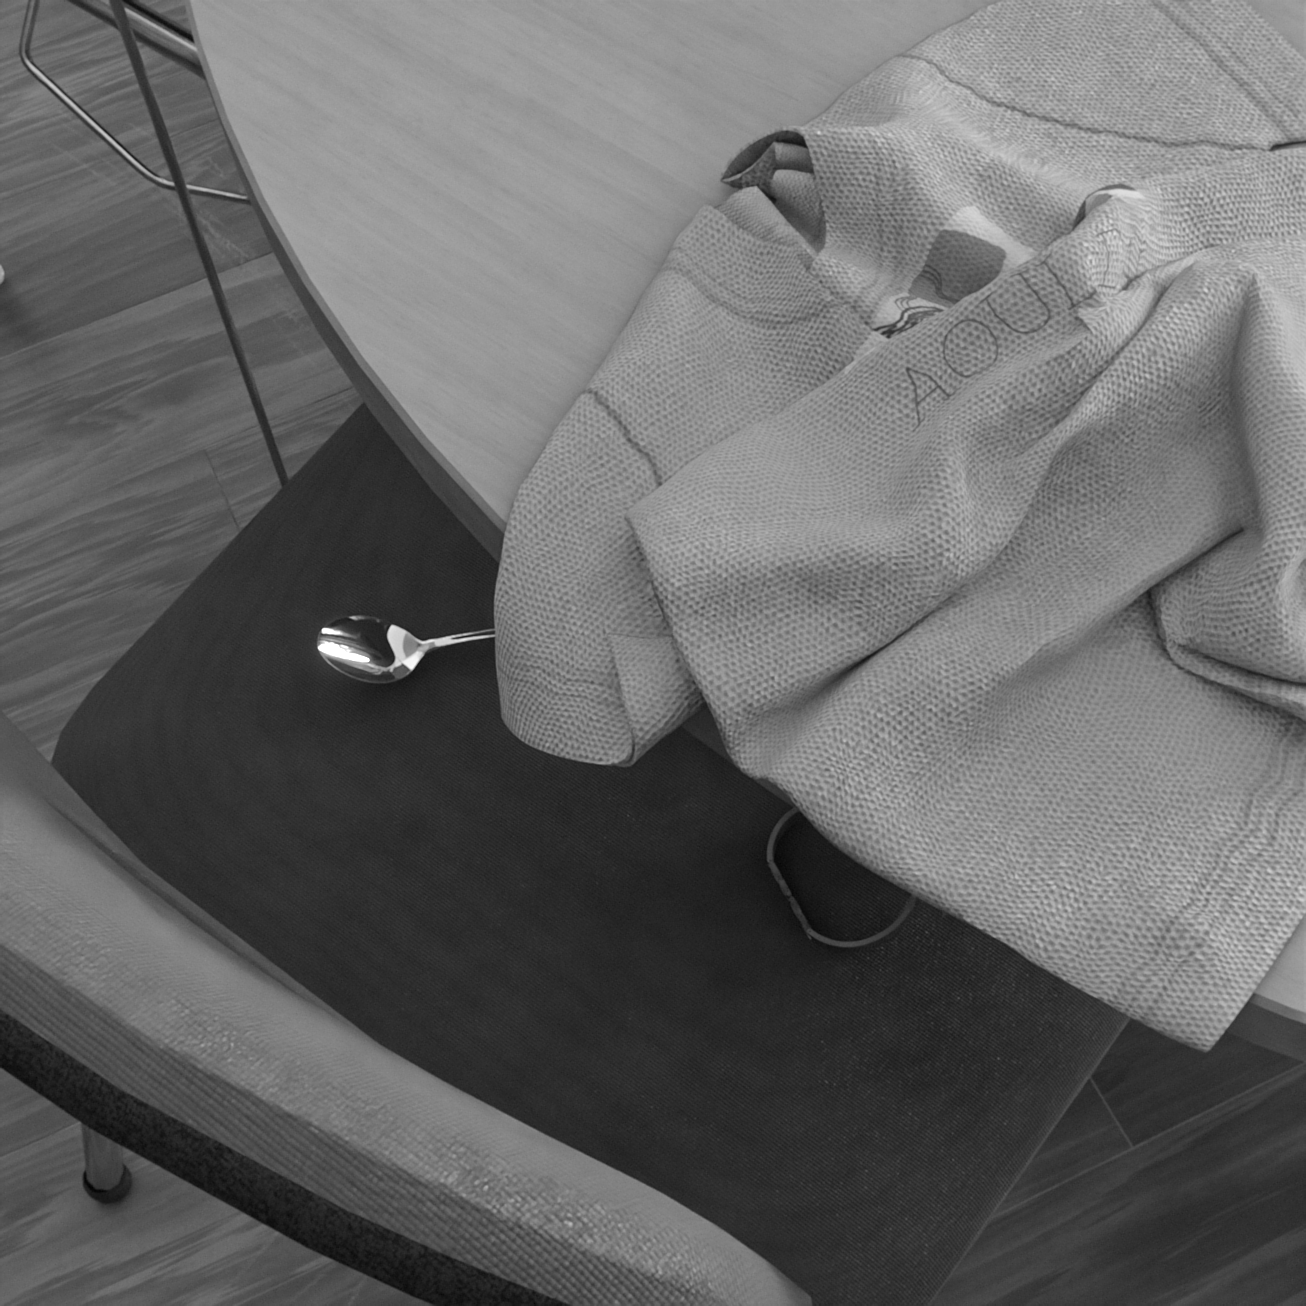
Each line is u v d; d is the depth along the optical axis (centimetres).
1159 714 52.0
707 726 54.3
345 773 83.6
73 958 41.9
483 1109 43.6
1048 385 51.0
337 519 89.3
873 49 63.0
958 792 51.3
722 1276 41.7
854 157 57.2
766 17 63.8
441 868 81.5
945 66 61.9
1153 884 49.8
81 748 86.0
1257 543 51.3
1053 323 51.4
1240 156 59.8
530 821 82.0
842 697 51.0
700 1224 43.3
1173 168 59.9
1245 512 52.8
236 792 83.8
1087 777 51.2
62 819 56.1
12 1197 122.6
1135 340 51.1
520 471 56.6
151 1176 122.8
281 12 64.9
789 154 58.3
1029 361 51.3
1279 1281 116.8
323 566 88.2
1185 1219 118.6
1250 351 51.7
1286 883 49.8
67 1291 119.9
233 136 62.8
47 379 149.9
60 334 151.8
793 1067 77.2
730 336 57.8
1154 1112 121.5
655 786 82.2
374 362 58.6
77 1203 122.2
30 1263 120.8
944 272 57.2
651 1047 77.9
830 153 57.3
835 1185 75.4
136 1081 40.5
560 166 61.5
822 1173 75.6
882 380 53.9
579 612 54.3
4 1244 121.3
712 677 51.0
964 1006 77.9
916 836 50.6
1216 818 50.5
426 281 59.8
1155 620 53.2
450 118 62.6
